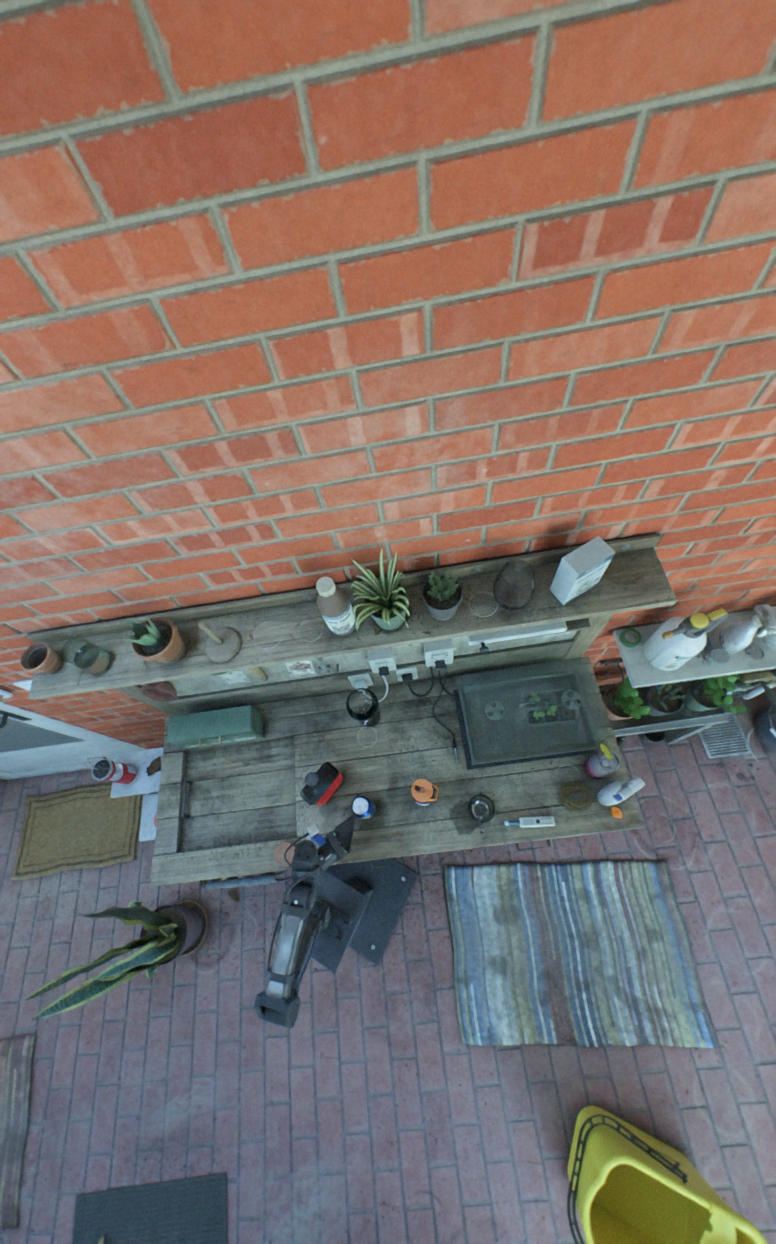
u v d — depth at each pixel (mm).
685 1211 1681
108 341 585
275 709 1757
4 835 2575
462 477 871
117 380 632
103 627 1197
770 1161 1717
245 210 484
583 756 1554
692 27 404
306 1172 1860
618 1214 1698
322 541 1000
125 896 2368
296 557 1049
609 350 670
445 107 432
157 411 681
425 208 501
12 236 482
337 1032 2033
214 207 481
